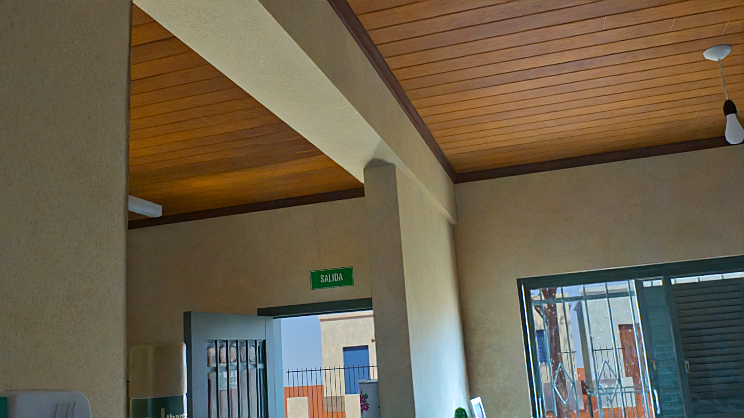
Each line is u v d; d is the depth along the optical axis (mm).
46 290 678
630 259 3229
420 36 1962
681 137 3183
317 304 3637
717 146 3206
